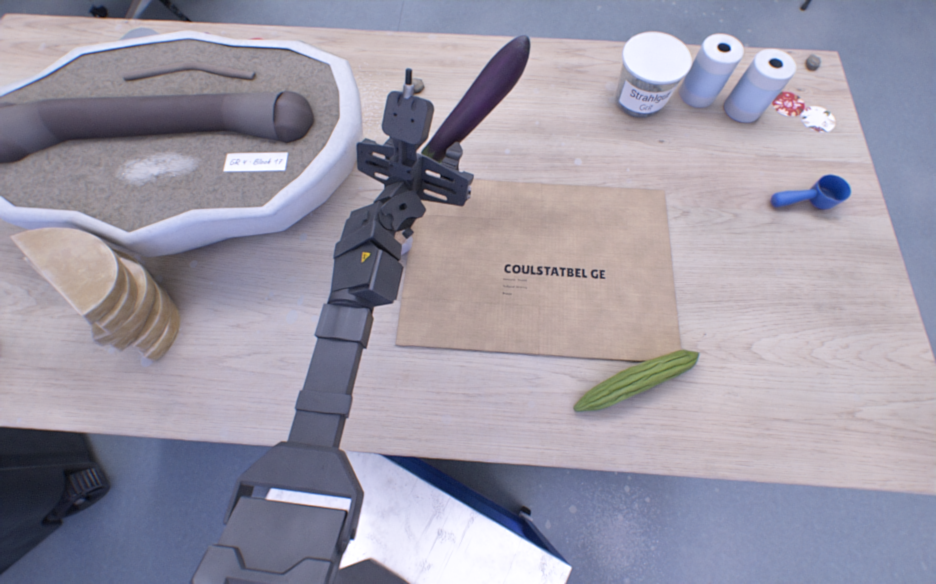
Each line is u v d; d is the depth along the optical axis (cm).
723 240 71.6
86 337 66.1
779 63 75.1
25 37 89.3
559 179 76.1
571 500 129.9
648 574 123.0
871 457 59.5
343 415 39.8
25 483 107.4
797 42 197.8
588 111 81.6
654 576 122.8
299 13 206.0
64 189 60.5
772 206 73.9
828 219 73.0
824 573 122.9
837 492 130.4
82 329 66.5
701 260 70.3
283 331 66.3
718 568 123.4
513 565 66.1
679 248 71.1
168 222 58.0
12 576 123.4
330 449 37.4
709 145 78.6
